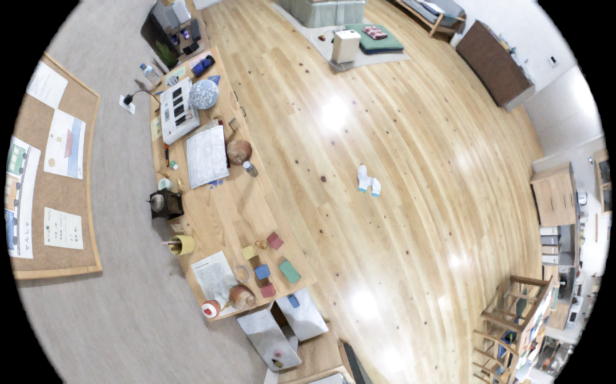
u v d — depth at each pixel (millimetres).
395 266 1344
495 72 1286
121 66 450
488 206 1413
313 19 1541
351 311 1298
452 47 1749
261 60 1589
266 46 1622
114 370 128
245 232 661
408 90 1558
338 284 1327
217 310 574
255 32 1669
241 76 1558
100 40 224
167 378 259
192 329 502
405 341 1250
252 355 738
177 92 688
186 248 589
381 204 1405
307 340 1125
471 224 1388
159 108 727
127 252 390
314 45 1618
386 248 1362
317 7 1370
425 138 1487
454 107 1555
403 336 1259
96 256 252
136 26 506
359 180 1419
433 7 1274
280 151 1452
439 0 1247
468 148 1490
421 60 1642
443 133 1502
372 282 1328
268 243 657
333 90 1534
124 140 501
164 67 998
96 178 326
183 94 696
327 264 1346
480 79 1648
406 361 1216
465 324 1250
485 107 1590
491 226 1385
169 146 705
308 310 1065
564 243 890
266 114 1496
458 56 1719
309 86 1538
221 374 465
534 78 775
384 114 1509
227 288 632
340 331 1274
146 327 320
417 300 1304
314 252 1357
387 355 1233
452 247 1361
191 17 1230
